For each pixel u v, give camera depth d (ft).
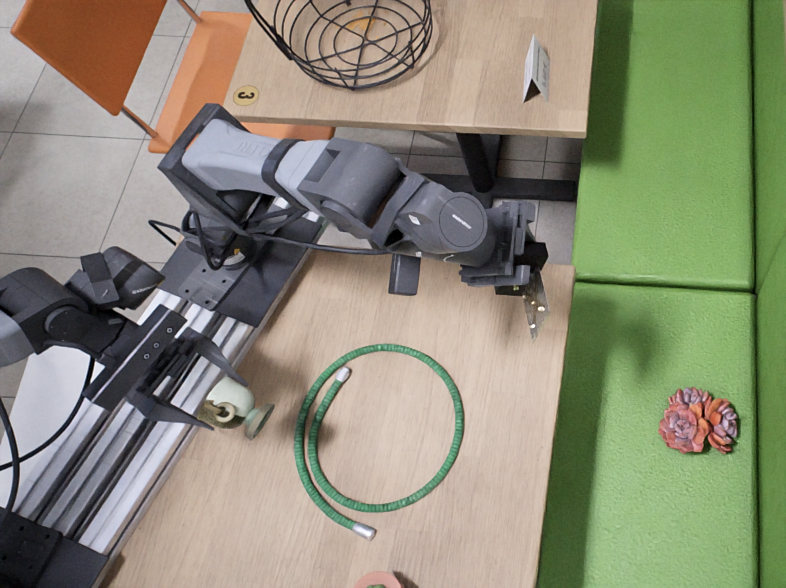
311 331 4.015
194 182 2.713
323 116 4.605
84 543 3.440
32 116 7.575
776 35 4.950
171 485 3.678
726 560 4.388
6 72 7.810
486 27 4.902
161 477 3.644
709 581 4.340
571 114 4.609
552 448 3.762
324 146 2.463
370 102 4.649
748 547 4.418
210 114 2.719
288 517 3.614
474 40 4.856
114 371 2.731
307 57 4.748
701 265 5.191
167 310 2.820
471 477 3.692
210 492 3.664
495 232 2.702
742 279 5.146
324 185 2.361
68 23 4.925
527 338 3.996
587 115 4.615
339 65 4.772
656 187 5.456
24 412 4.782
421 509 3.628
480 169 6.705
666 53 5.979
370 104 4.643
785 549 3.751
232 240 3.823
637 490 4.556
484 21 4.924
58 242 6.972
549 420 3.810
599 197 5.422
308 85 4.706
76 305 2.722
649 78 5.874
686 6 6.187
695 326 5.002
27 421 4.758
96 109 7.610
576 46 4.834
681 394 4.676
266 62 4.783
